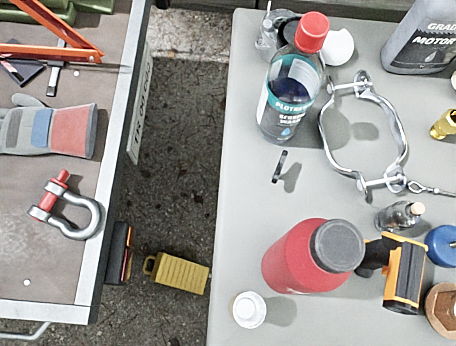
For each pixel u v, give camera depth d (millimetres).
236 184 598
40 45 819
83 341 1189
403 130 609
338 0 1539
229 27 1610
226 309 536
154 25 1597
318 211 589
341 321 537
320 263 324
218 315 533
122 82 796
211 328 529
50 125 724
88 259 675
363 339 530
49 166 730
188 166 1396
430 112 655
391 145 631
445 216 595
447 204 601
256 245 568
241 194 593
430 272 565
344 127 639
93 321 673
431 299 532
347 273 363
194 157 1406
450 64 690
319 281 357
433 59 634
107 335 1198
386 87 668
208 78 1523
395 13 1559
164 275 1186
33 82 788
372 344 529
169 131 1439
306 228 370
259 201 590
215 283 549
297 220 583
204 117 1465
